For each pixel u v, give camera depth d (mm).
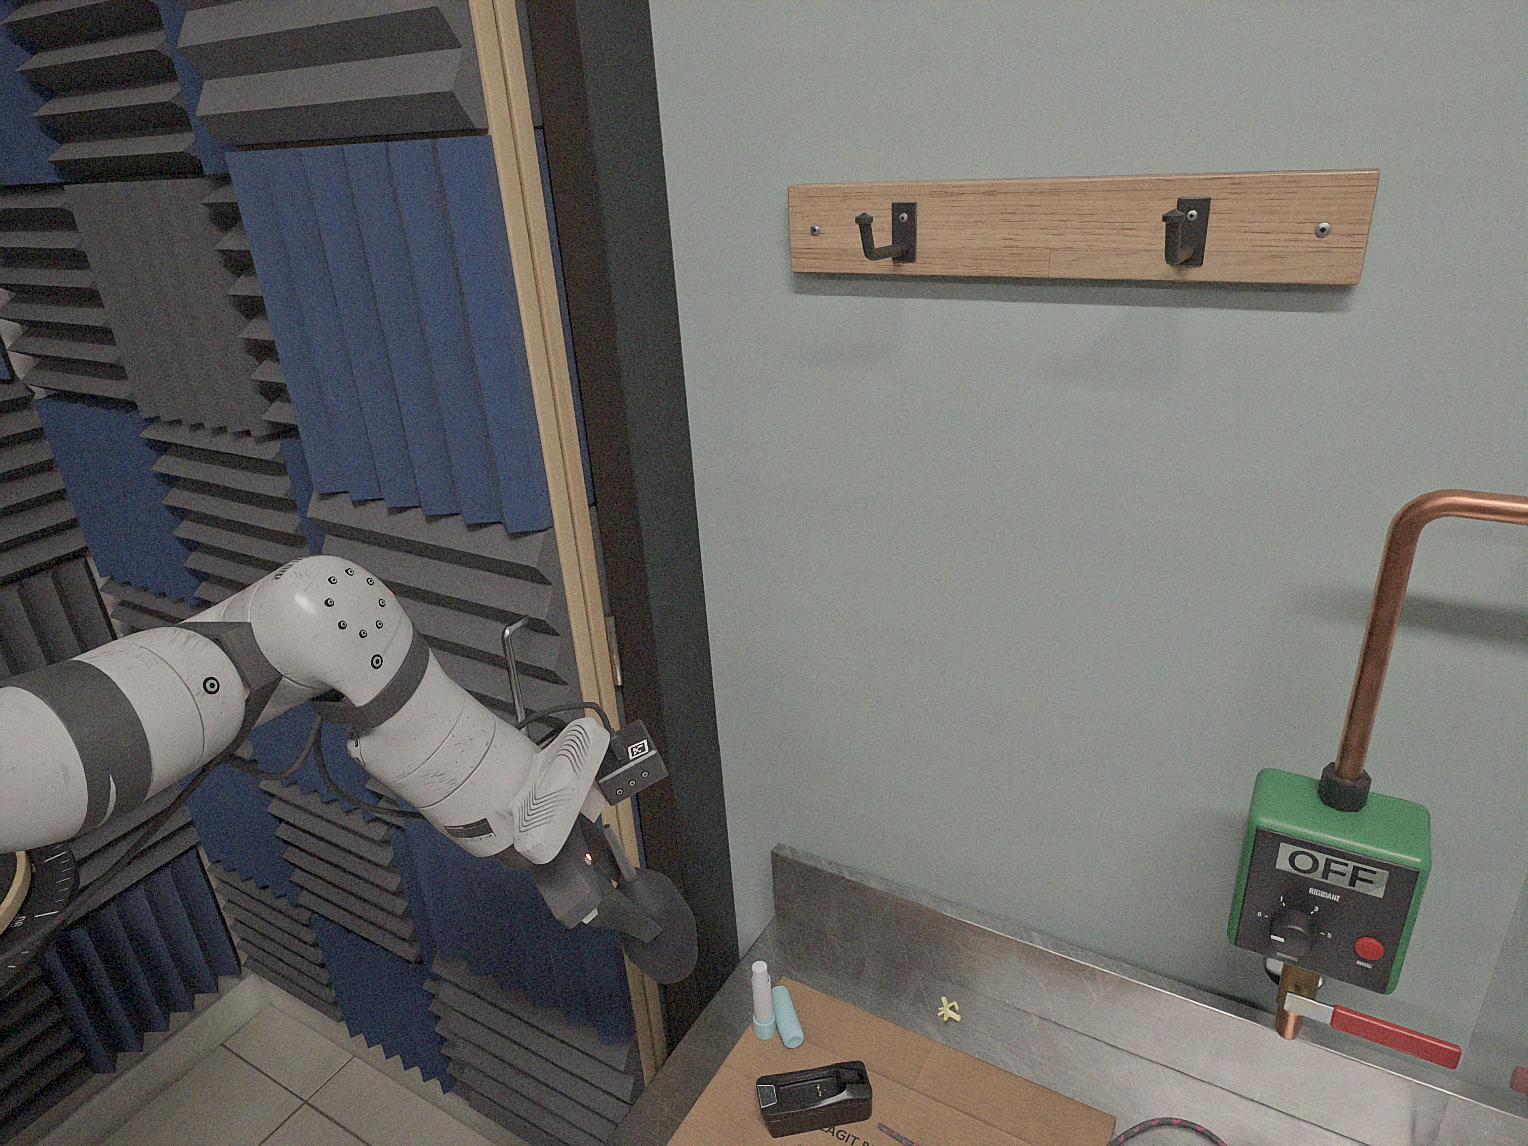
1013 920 874
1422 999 705
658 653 859
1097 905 820
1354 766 587
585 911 585
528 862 606
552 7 659
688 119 730
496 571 835
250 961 1805
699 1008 1039
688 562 877
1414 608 607
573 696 851
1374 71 516
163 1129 1694
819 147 687
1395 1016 721
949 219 644
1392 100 517
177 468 1235
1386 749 649
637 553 819
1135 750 745
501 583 831
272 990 1887
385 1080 1754
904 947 904
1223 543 651
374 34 662
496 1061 1198
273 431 1114
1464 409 554
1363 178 523
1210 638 681
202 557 1307
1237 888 626
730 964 1085
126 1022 1644
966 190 631
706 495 863
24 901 965
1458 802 639
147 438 1261
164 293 1084
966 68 618
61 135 1117
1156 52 562
